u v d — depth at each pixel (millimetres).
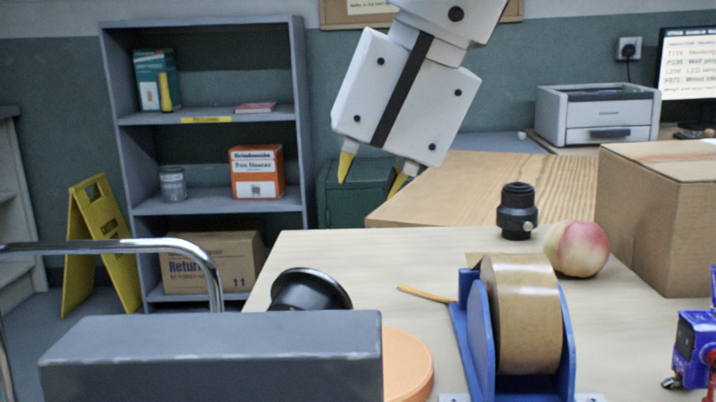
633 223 782
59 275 2915
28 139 2718
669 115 2579
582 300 716
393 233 973
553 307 482
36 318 2619
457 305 689
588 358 594
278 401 272
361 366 265
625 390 541
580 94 2121
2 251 1005
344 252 899
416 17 449
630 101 2121
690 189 672
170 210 2430
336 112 489
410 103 474
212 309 1021
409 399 512
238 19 2199
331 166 2536
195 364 268
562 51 2517
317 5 2499
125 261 2662
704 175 684
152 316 308
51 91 2650
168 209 2429
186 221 2807
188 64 2591
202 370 269
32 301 2791
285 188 2670
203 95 2628
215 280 1006
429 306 715
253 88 2611
